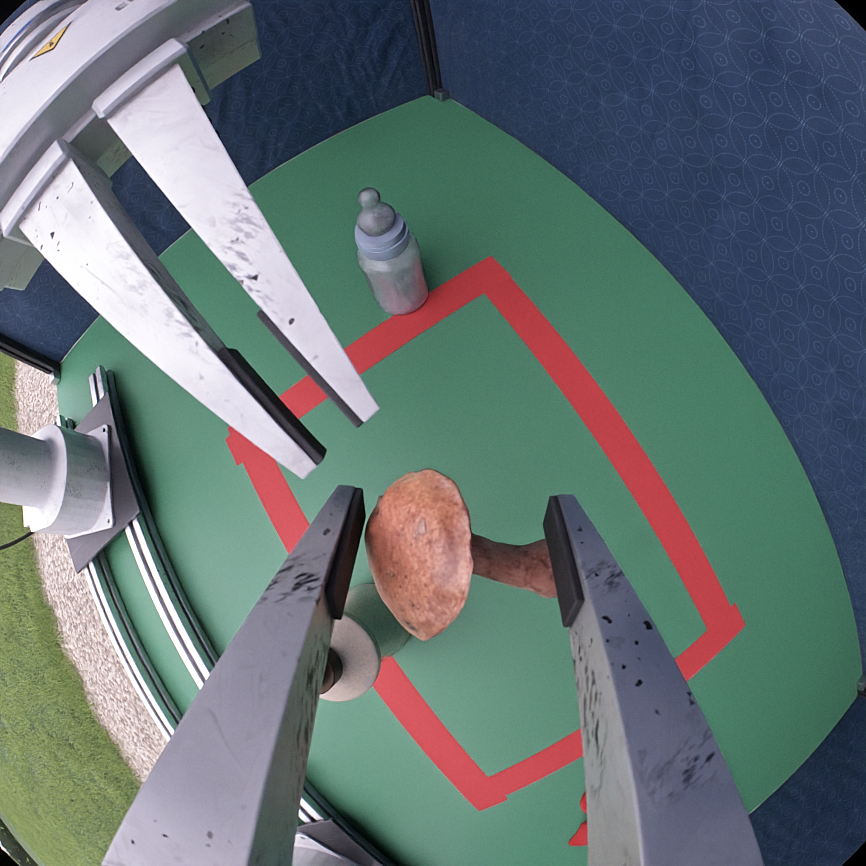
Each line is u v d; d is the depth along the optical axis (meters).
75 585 1.308
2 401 1.688
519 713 0.317
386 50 0.390
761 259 0.253
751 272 0.275
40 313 0.388
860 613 0.248
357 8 0.297
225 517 0.391
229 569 0.378
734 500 0.332
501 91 0.396
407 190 0.454
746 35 0.088
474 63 0.382
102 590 0.360
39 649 1.246
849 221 0.132
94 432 0.393
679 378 0.366
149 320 0.068
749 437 0.342
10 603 1.338
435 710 0.327
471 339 0.399
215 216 0.067
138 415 0.434
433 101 0.500
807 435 0.299
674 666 0.052
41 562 1.364
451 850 0.278
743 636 0.298
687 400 0.360
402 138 0.482
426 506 0.083
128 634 0.362
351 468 0.386
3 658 1.253
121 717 1.145
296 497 0.386
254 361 0.425
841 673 0.244
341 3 0.279
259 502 0.389
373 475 0.382
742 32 0.089
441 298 0.412
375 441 0.388
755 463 0.336
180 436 0.418
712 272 0.327
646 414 0.363
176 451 0.415
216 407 0.075
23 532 1.396
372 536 0.092
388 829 0.293
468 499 0.367
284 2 0.240
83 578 1.309
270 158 0.478
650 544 0.337
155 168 0.060
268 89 0.365
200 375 0.073
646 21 0.153
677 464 0.349
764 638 0.292
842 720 0.210
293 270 0.074
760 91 0.127
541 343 0.390
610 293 0.393
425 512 0.082
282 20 0.268
